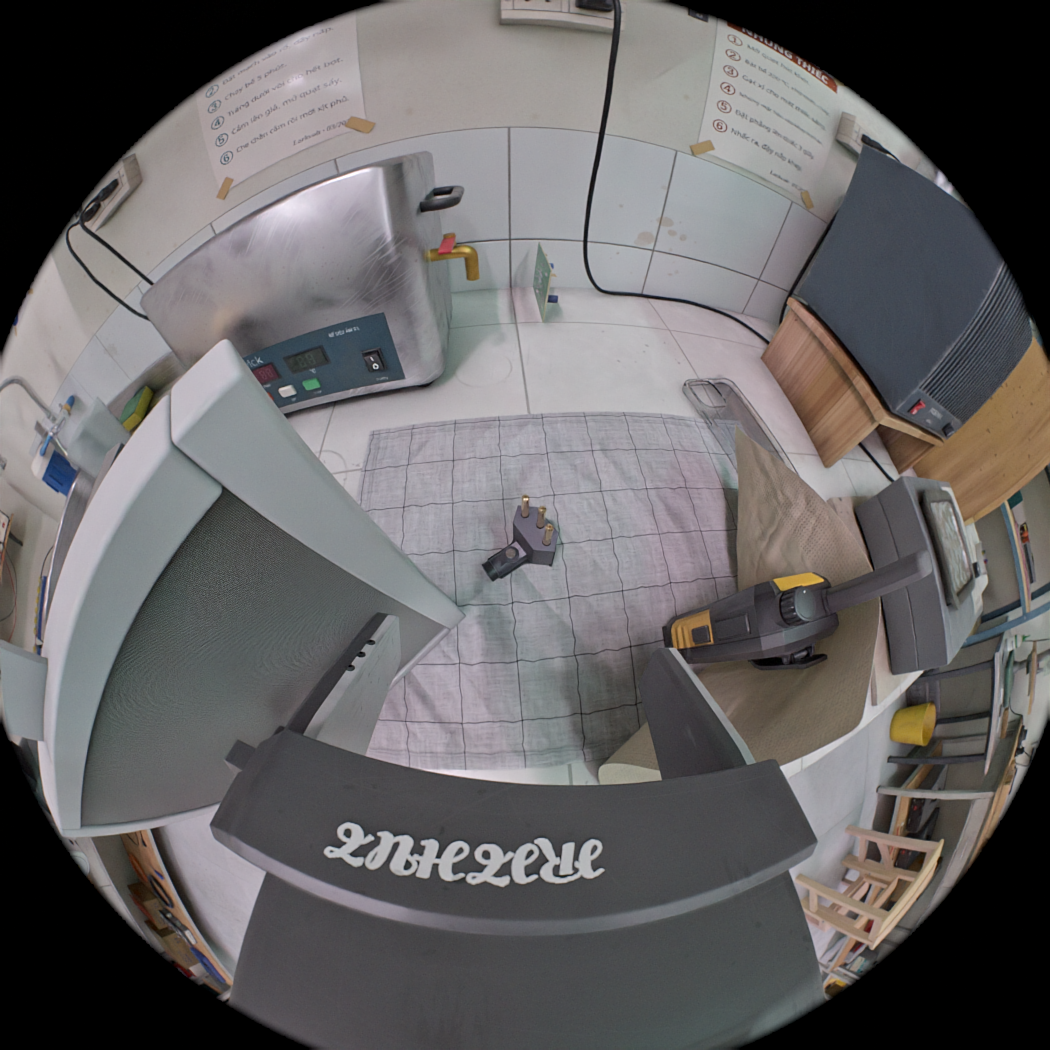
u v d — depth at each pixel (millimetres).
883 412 172
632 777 173
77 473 271
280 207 92
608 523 241
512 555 211
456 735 184
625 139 165
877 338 150
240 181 111
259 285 139
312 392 254
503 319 342
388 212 125
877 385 173
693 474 259
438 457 261
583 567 227
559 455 263
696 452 268
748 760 54
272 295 152
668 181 213
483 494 248
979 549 224
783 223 218
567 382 298
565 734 185
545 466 258
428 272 194
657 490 252
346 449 267
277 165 121
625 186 231
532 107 132
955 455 189
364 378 255
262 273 132
